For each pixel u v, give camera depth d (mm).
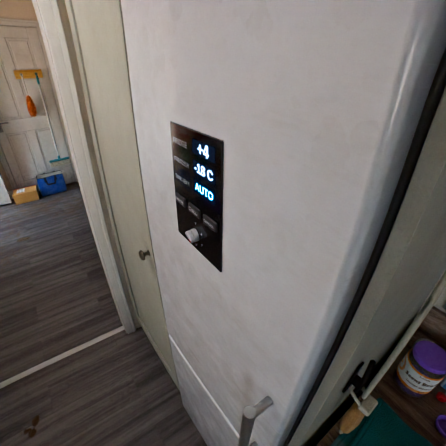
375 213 214
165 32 364
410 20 143
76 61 948
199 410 1034
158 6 357
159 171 545
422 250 276
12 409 1330
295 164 254
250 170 312
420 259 297
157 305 1021
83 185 1176
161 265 753
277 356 392
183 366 977
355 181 208
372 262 287
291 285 316
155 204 630
